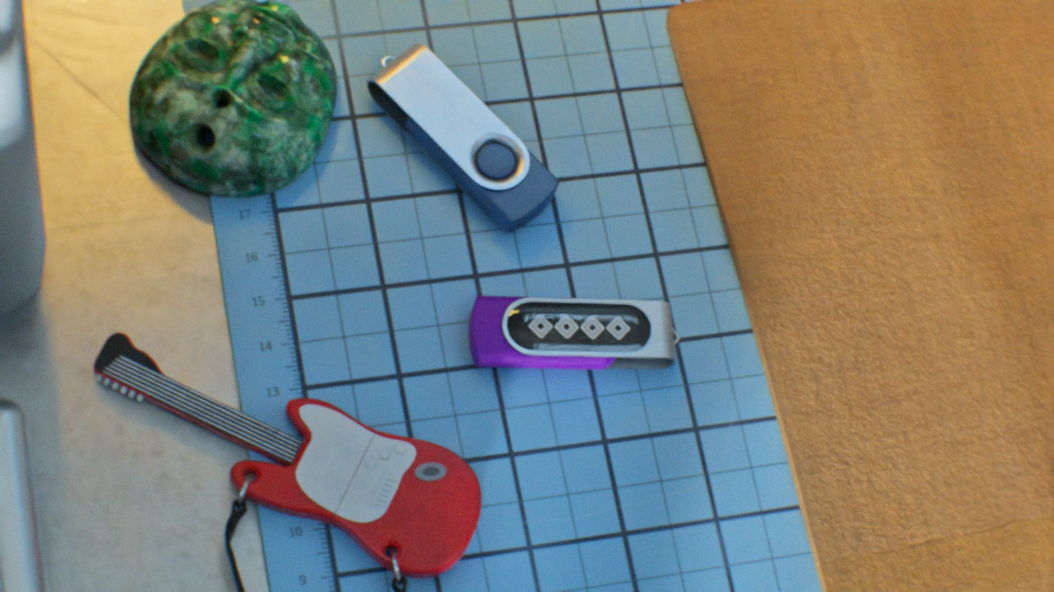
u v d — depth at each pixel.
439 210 0.577
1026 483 0.568
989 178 0.603
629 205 0.587
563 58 0.601
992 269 0.591
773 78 0.605
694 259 0.584
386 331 0.561
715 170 0.591
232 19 0.567
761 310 0.577
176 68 0.560
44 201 0.561
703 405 0.568
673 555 0.551
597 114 0.596
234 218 0.566
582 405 0.562
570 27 0.605
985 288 0.588
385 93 0.586
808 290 0.582
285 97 0.564
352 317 0.561
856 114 0.604
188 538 0.534
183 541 0.533
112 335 0.544
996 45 0.622
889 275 0.587
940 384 0.576
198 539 0.534
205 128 0.563
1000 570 0.559
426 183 0.579
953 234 0.593
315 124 0.568
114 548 0.529
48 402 0.541
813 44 0.611
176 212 0.566
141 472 0.538
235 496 0.540
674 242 0.585
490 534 0.545
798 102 0.603
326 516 0.532
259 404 0.547
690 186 0.592
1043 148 0.612
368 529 0.532
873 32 0.614
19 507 0.490
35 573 0.486
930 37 0.617
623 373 0.568
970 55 0.619
